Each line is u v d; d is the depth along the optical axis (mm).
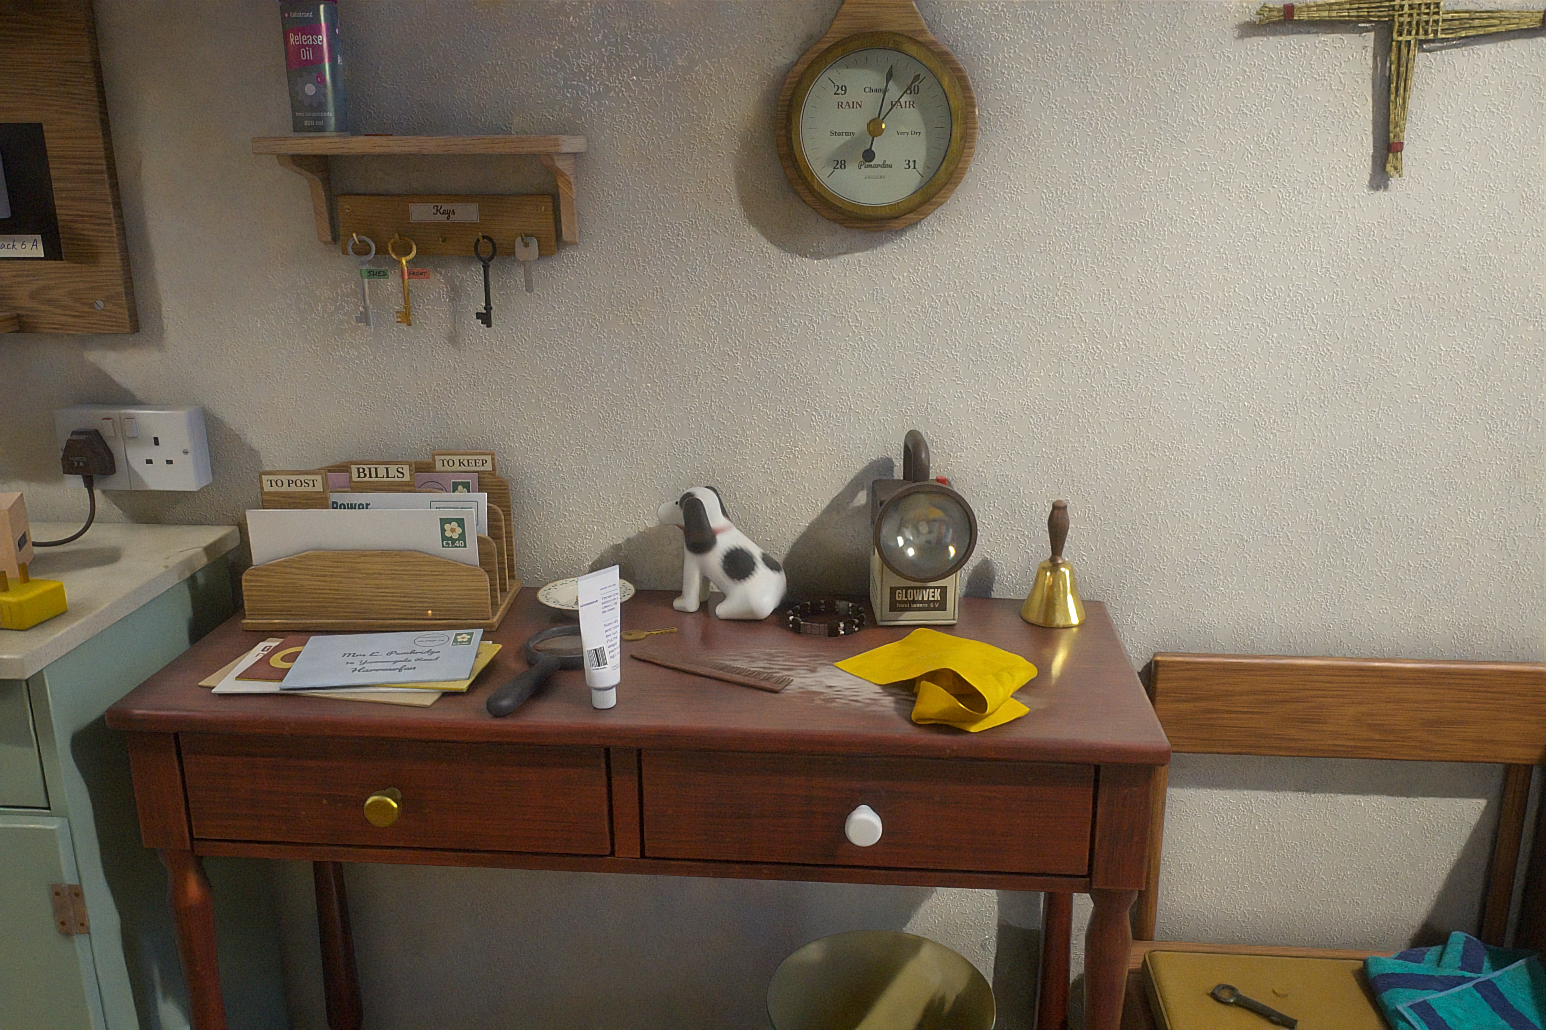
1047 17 1173
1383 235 1201
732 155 1231
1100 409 1270
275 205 1283
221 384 1342
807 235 1247
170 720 1074
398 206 1261
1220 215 1209
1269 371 1245
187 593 1294
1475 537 1274
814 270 1256
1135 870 1049
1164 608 1322
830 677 1132
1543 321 1211
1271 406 1255
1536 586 1283
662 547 1351
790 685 1116
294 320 1315
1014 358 1263
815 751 1031
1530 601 1287
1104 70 1181
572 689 1110
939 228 1234
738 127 1224
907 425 1291
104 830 1161
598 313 1286
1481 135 1169
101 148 1264
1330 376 1242
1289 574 1301
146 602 1211
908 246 1241
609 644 1062
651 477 1330
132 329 1318
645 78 1218
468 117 1243
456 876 1487
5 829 1098
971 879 1069
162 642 1250
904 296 1255
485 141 1144
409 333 1309
